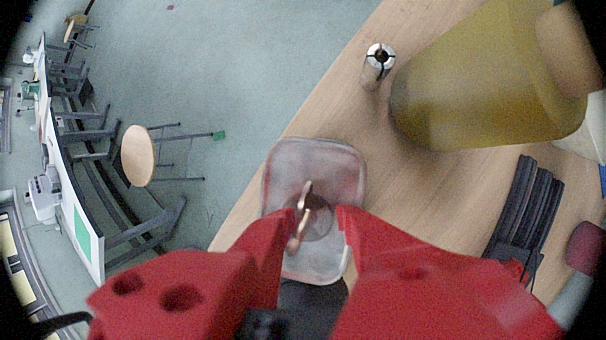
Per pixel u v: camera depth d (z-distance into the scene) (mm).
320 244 100
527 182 141
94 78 1474
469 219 176
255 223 73
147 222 1019
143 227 968
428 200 184
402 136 183
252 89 1133
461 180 175
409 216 189
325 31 1021
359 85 185
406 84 130
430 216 185
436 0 155
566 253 124
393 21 170
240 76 1138
